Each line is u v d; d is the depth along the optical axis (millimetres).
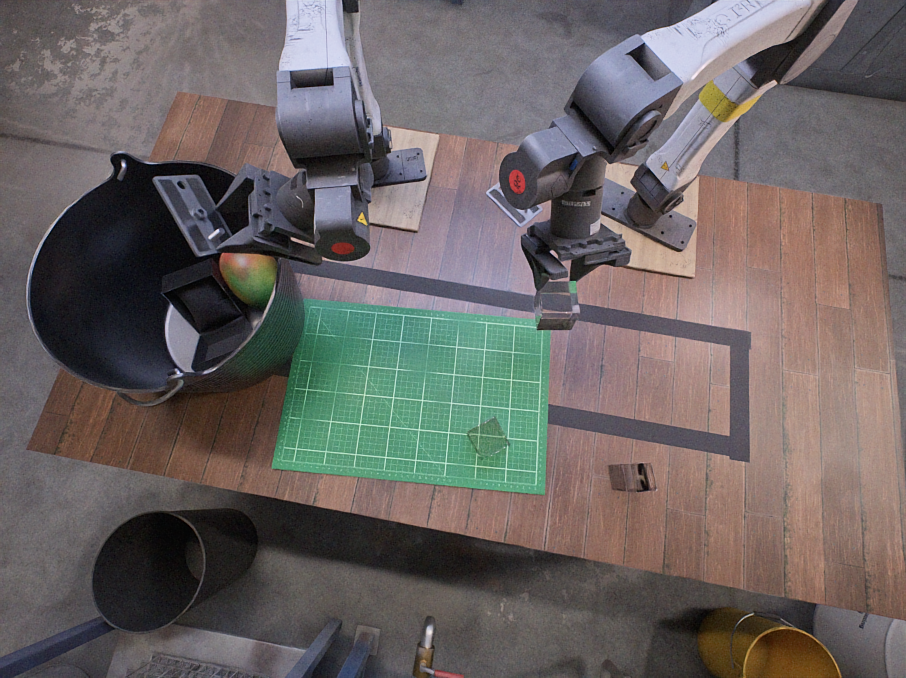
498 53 1943
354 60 620
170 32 1957
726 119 590
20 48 1927
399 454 760
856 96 1900
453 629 1362
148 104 1857
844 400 794
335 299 835
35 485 1460
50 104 1852
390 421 774
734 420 783
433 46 1950
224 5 2000
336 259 499
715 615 1348
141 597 1170
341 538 1426
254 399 785
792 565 723
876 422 784
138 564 1212
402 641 1352
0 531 1423
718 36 416
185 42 1943
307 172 457
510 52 1945
